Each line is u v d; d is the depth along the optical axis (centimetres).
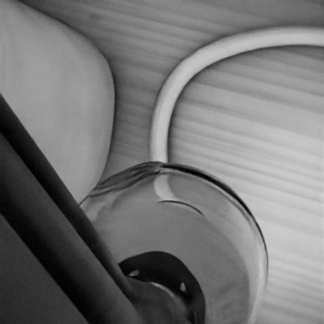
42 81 21.7
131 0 28.4
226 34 27.5
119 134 28.5
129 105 28.4
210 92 27.6
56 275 5.8
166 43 28.0
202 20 27.7
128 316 6.1
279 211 26.8
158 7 28.2
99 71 26.4
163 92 27.3
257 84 27.1
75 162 25.0
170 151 27.9
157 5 28.2
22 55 20.4
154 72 28.2
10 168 5.5
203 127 27.6
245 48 26.7
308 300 26.5
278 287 26.8
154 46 28.2
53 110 22.6
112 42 28.6
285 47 26.9
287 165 26.8
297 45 26.8
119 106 28.5
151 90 28.2
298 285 26.6
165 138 27.3
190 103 27.8
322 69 26.5
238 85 27.3
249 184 27.1
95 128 26.1
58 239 5.7
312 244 26.5
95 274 5.9
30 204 5.6
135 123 28.3
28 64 20.8
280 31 26.3
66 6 29.1
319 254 26.5
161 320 13.5
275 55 27.0
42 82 21.7
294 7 26.8
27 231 5.6
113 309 6.0
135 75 28.3
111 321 6.0
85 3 28.9
